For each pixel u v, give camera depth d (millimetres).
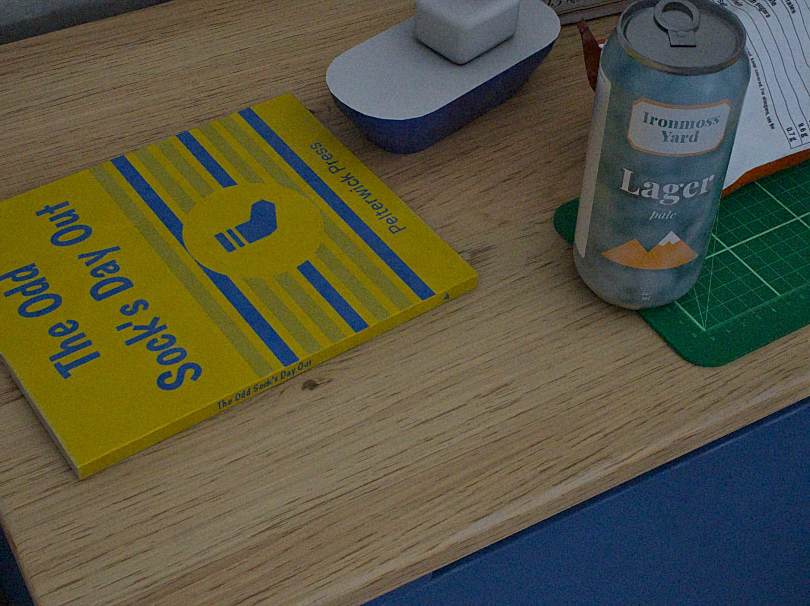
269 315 636
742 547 778
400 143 726
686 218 606
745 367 638
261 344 622
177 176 705
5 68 782
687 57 558
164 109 761
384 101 709
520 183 728
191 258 661
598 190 612
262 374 609
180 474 580
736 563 790
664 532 705
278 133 734
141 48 802
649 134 571
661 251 618
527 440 601
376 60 735
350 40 817
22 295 638
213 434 596
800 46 704
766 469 719
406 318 648
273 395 613
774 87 699
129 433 582
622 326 654
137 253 662
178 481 577
